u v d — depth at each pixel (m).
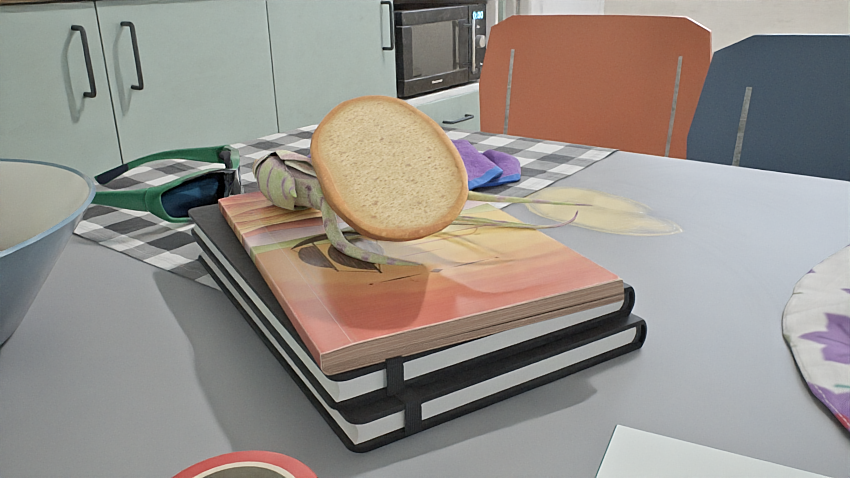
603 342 0.305
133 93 1.496
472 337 0.268
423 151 0.316
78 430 0.271
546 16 1.238
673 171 0.578
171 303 0.374
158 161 1.572
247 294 0.337
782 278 0.379
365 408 0.252
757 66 0.811
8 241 0.399
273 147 0.701
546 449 0.251
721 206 0.492
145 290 0.391
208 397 0.289
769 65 0.805
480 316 0.266
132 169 0.630
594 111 1.216
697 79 1.086
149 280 0.403
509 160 0.575
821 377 0.280
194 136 1.631
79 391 0.297
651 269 0.395
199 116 1.632
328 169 0.316
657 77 1.135
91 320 0.358
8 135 1.321
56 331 0.348
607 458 0.236
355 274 0.302
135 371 0.310
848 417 0.257
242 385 0.297
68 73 1.385
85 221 0.504
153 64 1.519
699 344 0.316
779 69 0.801
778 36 0.792
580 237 0.445
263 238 0.346
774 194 0.513
